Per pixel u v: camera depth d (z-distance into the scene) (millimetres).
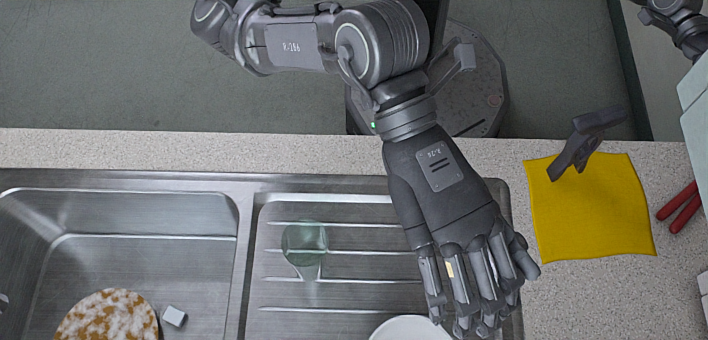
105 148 939
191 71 2128
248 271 843
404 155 484
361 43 463
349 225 879
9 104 2060
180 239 1044
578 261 850
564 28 2224
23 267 969
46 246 1028
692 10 944
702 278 807
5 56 2160
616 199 895
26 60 2151
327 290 834
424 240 465
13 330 942
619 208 888
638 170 920
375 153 934
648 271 843
